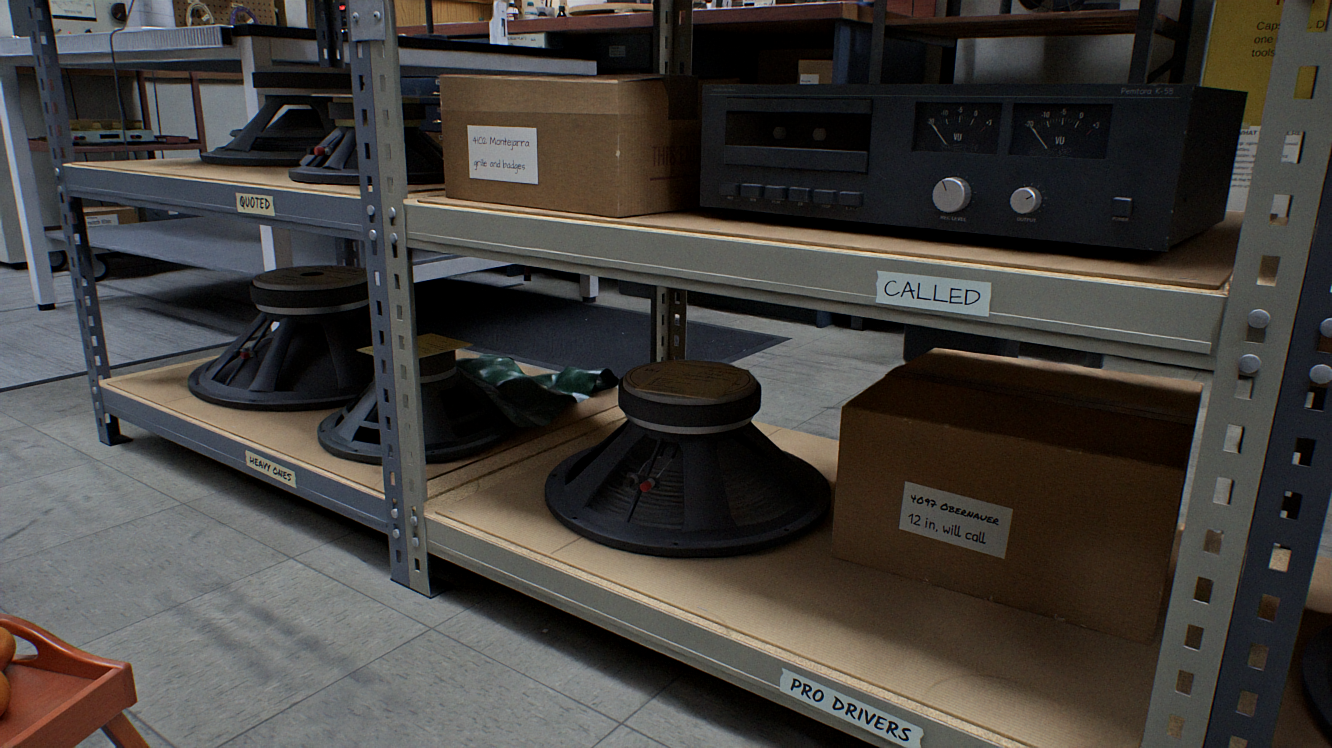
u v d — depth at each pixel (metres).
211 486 1.561
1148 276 0.642
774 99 0.846
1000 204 0.740
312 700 1.010
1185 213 0.712
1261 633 0.633
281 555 1.329
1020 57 2.854
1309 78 2.056
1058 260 0.704
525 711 0.996
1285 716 0.809
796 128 0.855
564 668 1.073
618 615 1.013
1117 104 0.671
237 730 0.960
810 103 0.824
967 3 2.910
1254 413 0.606
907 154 0.780
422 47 2.277
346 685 1.036
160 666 1.066
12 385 2.088
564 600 1.060
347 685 1.036
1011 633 0.931
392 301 1.122
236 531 1.400
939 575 1.014
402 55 2.241
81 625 1.146
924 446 0.988
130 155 3.697
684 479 1.126
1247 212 0.583
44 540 1.363
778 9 2.525
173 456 1.689
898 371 1.160
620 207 0.917
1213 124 0.732
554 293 3.172
